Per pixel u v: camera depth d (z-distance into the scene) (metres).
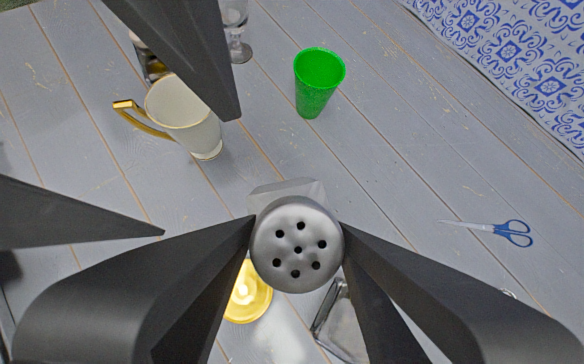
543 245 0.387
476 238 0.379
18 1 1.528
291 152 0.399
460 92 0.489
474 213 0.394
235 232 0.079
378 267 0.068
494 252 0.374
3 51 0.410
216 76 0.062
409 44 0.524
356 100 0.453
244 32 0.485
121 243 0.323
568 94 0.427
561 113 0.445
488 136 0.456
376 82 0.474
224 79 0.063
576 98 0.420
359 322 0.079
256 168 0.382
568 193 0.428
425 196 0.396
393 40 0.523
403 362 0.064
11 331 0.272
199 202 0.353
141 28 0.060
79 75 0.409
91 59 0.423
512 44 0.452
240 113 0.072
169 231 0.335
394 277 0.059
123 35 0.449
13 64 0.403
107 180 0.351
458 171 0.420
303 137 0.412
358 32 0.521
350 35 0.515
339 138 0.419
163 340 0.064
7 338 0.264
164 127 0.260
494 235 0.384
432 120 0.455
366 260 0.076
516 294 0.354
